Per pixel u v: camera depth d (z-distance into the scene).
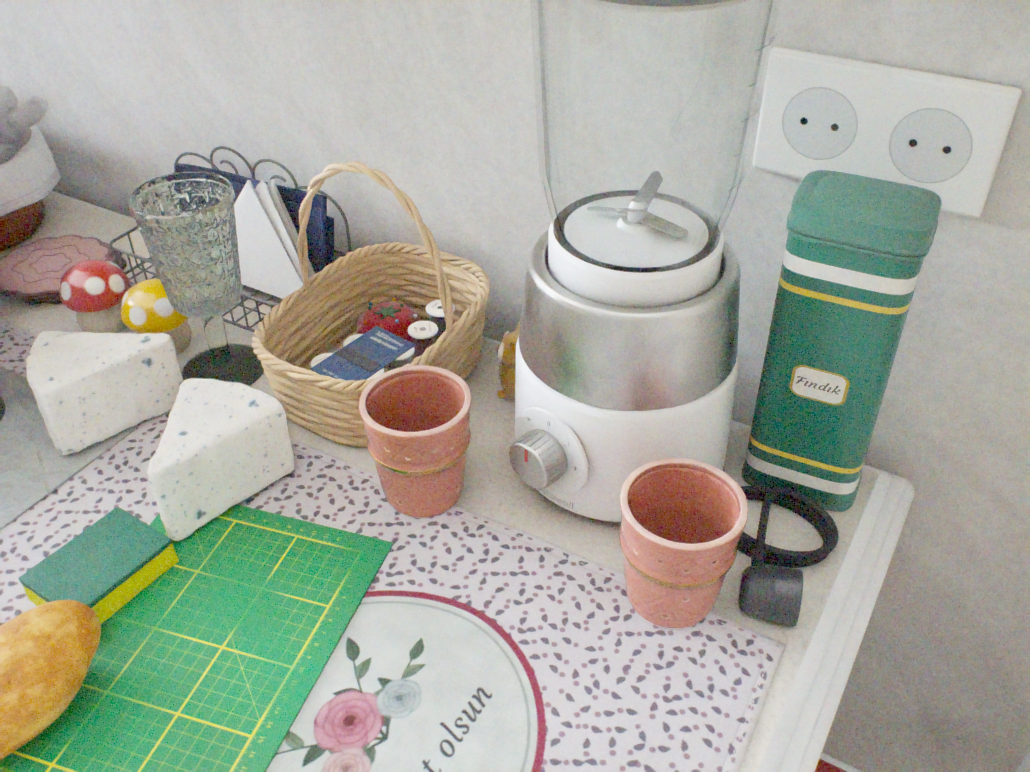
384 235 0.938
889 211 0.582
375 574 0.668
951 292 0.682
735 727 0.576
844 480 0.696
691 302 0.604
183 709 0.586
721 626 0.633
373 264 0.880
